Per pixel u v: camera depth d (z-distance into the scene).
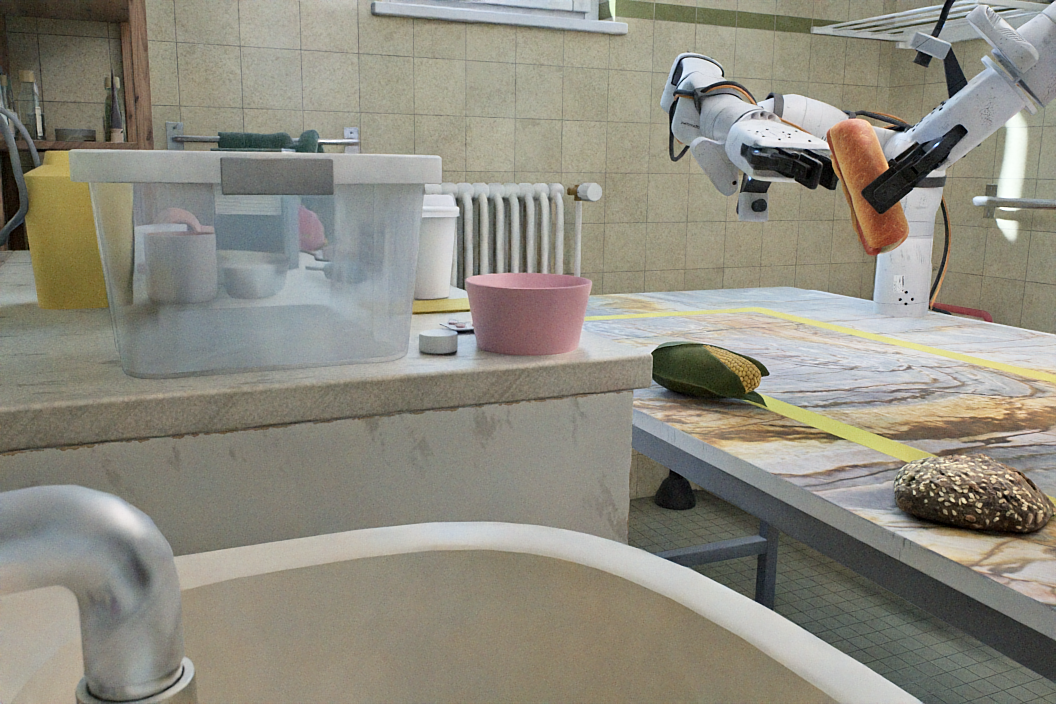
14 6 1.973
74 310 1.033
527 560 0.531
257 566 0.502
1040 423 0.980
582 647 0.516
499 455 0.785
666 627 0.478
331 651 0.515
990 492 0.679
